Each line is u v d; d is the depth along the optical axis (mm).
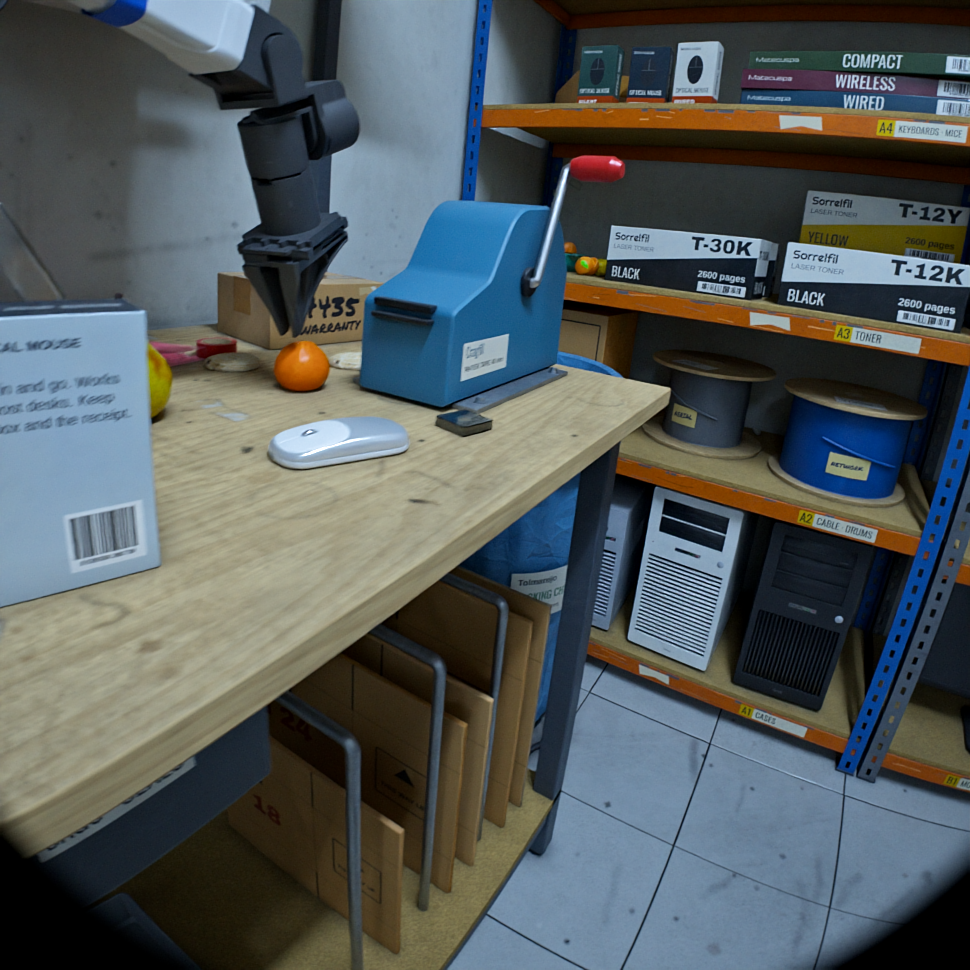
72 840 222
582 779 1157
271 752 710
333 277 931
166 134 820
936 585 1056
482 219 667
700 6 1524
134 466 277
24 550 247
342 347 856
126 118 765
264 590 290
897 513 1143
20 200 672
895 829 1032
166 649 239
